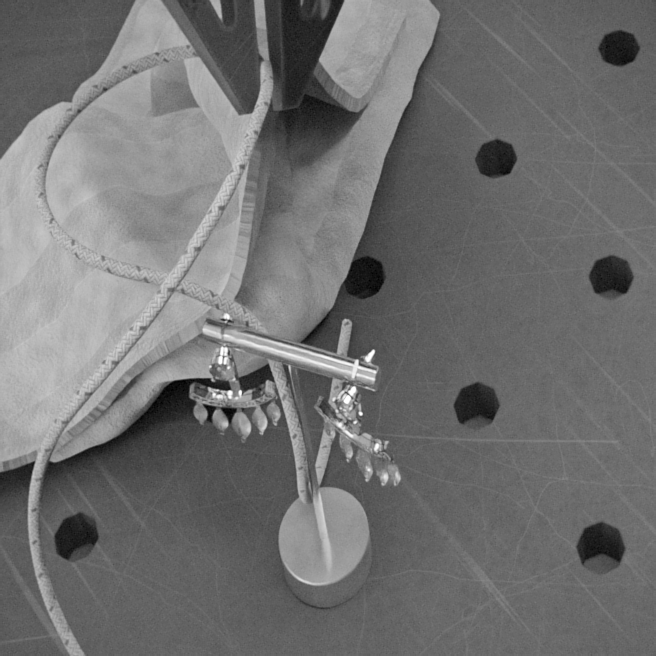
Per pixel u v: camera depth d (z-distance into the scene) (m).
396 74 0.568
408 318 0.530
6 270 0.539
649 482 0.492
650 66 0.567
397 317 0.531
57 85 0.596
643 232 0.535
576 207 0.543
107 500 0.512
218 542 0.500
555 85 0.568
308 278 0.520
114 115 0.544
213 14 0.435
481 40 0.581
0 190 0.546
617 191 0.544
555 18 0.582
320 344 0.529
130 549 0.502
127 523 0.507
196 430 0.520
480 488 0.498
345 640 0.480
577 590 0.478
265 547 0.497
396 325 0.529
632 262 0.530
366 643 0.479
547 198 0.546
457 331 0.525
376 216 0.551
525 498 0.495
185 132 0.543
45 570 0.447
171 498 0.509
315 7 0.432
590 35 0.577
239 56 0.437
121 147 0.537
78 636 0.491
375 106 0.562
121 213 0.520
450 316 0.528
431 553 0.490
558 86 0.567
